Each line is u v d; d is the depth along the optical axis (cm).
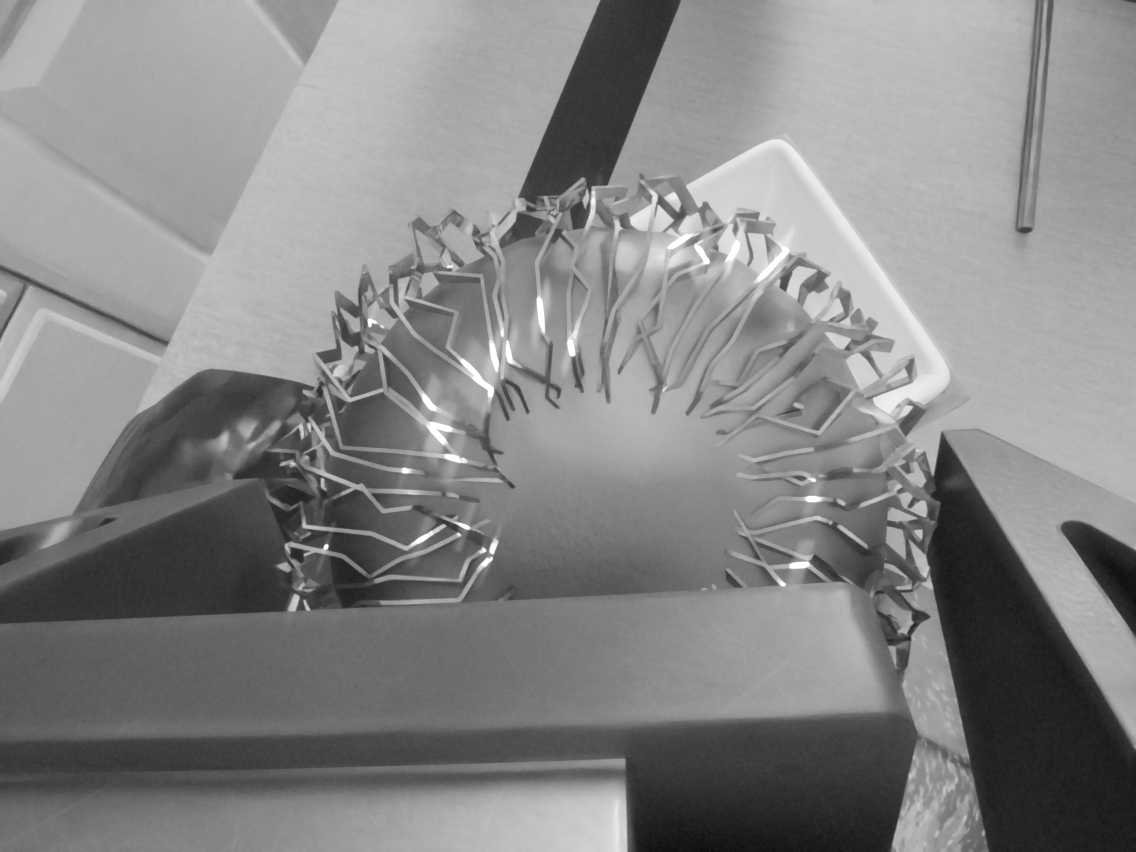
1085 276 32.1
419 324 8.2
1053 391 31.4
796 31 36.6
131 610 7.1
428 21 40.4
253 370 38.0
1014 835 7.6
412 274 8.1
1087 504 7.6
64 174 43.2
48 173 42.3
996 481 8.1
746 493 7.9
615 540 7.8
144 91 45.8
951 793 29.1
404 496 7.8
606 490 7.9
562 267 8.1
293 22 55.0
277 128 40.6
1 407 45.0
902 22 35.8
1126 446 30.5
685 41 37.5
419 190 38.4
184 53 47.3
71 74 41.4
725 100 36.5
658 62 37.5
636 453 7.9
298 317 38.1
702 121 36.5
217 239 56.1
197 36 47.6
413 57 40.1
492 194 37.6
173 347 39.0
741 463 7.9
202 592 8.2
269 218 39.6
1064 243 32.5
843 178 34.8
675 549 7.8
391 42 40.5
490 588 7.8
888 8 36.1
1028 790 7.3
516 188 37.5
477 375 7.7
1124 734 5.6
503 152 38.0
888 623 7.8
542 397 7.9
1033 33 34.6
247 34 51.0
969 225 33.4
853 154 34.9
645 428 7.9
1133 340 31.3
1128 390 30.9
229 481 9.5
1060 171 33.1
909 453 8.0
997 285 32.6
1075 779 6.4
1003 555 7.5
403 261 8.8
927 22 35.6
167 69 46.6
